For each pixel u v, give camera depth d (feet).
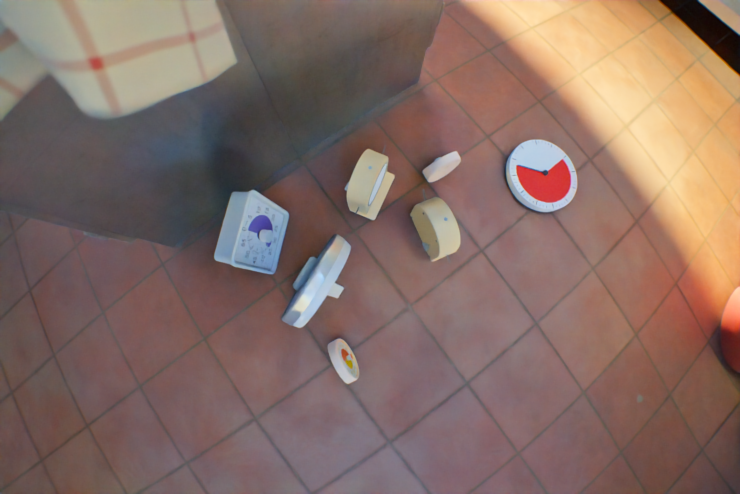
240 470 1.703
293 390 1.798
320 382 1.804
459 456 1.710
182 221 1.796
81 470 1.675
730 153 2.087
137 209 1.424
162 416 1.762
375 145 2.080
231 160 1.623
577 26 2.315
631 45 2.292
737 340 1.648
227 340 1.852
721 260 1.903
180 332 1.862
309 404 1.780
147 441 1.729
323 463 1.713
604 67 2.226
